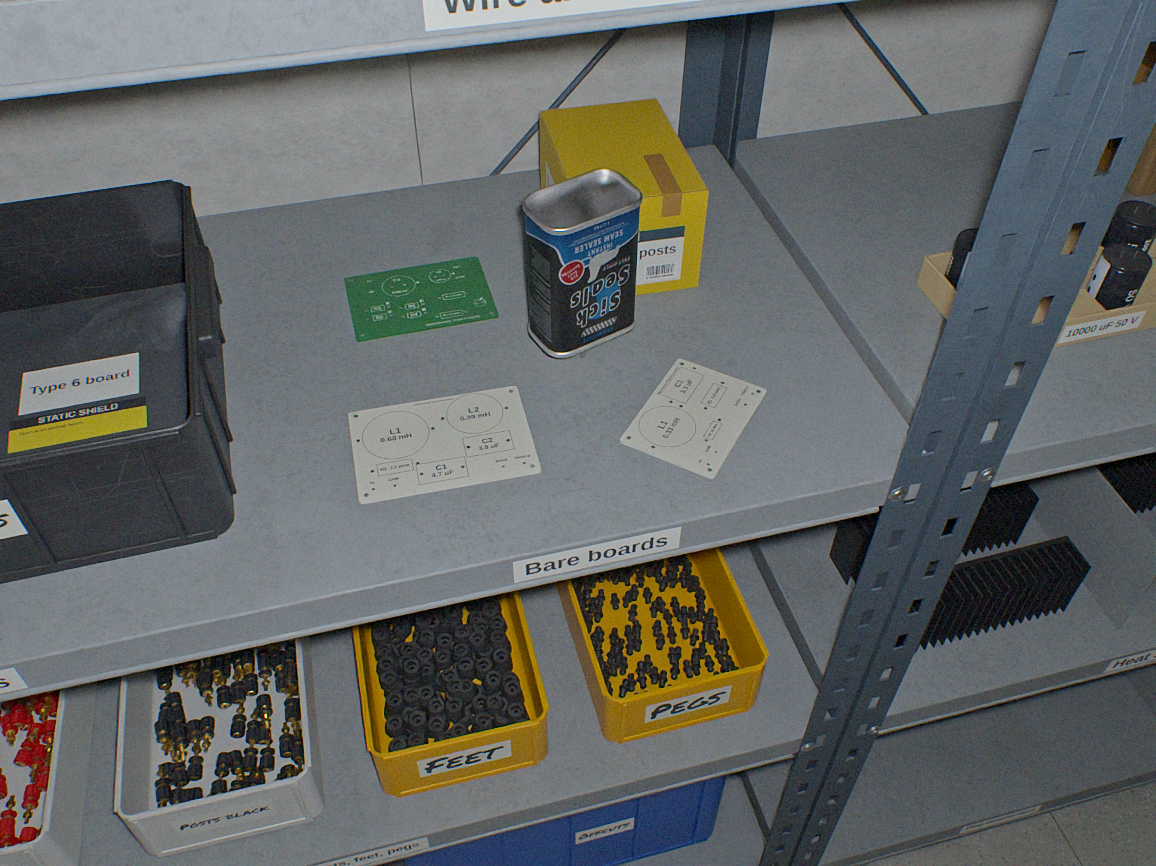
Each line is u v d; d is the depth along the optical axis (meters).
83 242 0.750
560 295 0.672
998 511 1.039
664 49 0.911
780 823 1.069
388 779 0.867
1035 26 0.997
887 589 0.775
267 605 0.604
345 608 0.622
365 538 0.639
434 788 0.895
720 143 0.957
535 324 0.714
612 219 0.650
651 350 0.763
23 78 0.359
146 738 0.912
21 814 0.879
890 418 0.714
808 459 0.687
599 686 0.899
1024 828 1.365
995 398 0.639
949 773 1.292
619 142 0.796
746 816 1.252
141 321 0.736
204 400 0.596
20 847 0.785
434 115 0.898
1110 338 0.774
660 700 0.891
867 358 0.775
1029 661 0.992
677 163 0.776
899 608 0.802
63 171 0.847
